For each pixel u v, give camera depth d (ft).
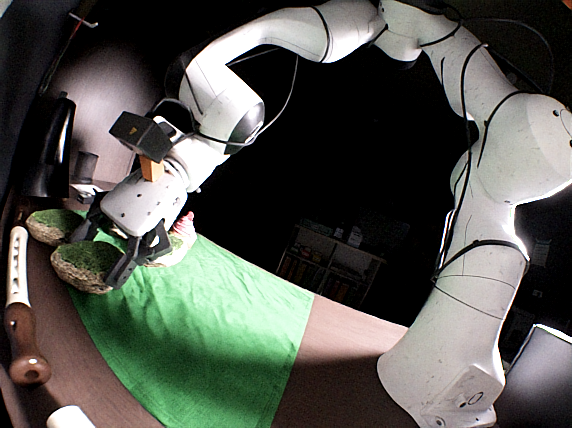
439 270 0.602
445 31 0.449
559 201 1.914
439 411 0.289
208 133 0.814
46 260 0.315
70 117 0.602
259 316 0.782
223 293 0.851
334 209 15.234
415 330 0.557
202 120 0.738
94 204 0.547
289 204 16.232
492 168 0.415
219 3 1.713
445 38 0.449
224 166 18.071
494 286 0.340
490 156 0.411
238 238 12.139
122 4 0.684
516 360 0.328
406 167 11.508
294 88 8.185
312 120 11.083
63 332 0.198
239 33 0.610
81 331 0.247
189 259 1.030
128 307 0.448
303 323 0.847
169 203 0.664
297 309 0.972
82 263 0.371
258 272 1.297
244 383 0.397
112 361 0.245
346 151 13.920
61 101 0.487
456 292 0.452
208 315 0.642
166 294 0.632
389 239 13.877
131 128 0.436
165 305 0.570
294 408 0.353
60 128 0.554
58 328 0.193
